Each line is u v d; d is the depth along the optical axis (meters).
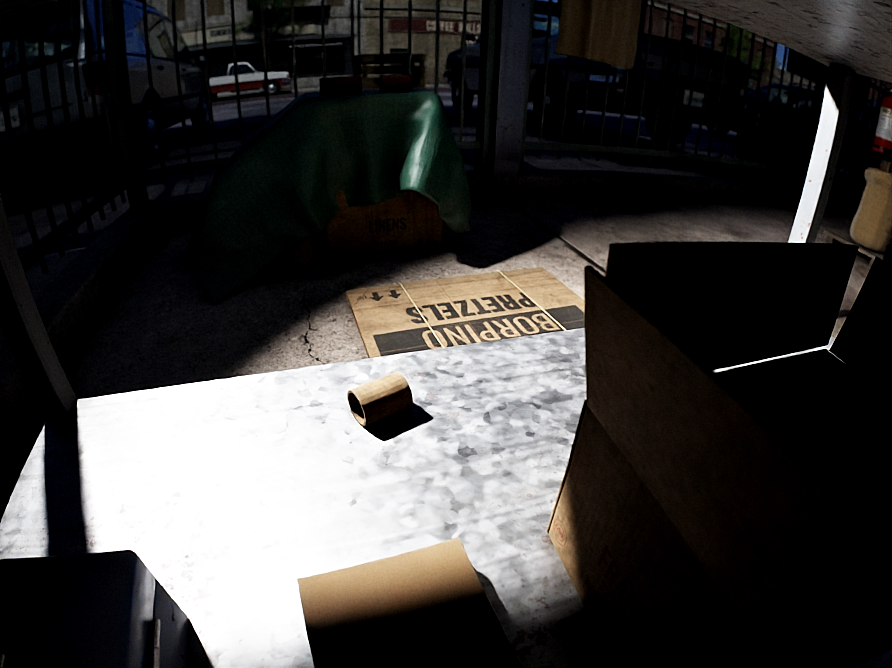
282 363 1.032
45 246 0.998
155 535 0.369
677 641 0.219
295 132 1.225
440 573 0.330
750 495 0.151
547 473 0.461
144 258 1.610
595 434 0.303
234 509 0.406
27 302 0.424
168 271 1.482
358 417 0.523
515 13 1.771
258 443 0.483
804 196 0.703
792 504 0.127
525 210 2.121
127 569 0.240
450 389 0.576
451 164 1.374
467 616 0.299
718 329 0.317
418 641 0.282
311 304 1.276
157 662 0.218
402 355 0.636
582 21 1.877
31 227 0.933
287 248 1.363
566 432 0.513
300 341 1.112
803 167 2.791
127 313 1.222
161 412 0.515
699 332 0.313
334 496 0.429
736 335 0.326
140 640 0.215
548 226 1.926
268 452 0.473
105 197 1.407
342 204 1.434
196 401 0.536
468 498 0.433
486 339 1.073
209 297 1.269
